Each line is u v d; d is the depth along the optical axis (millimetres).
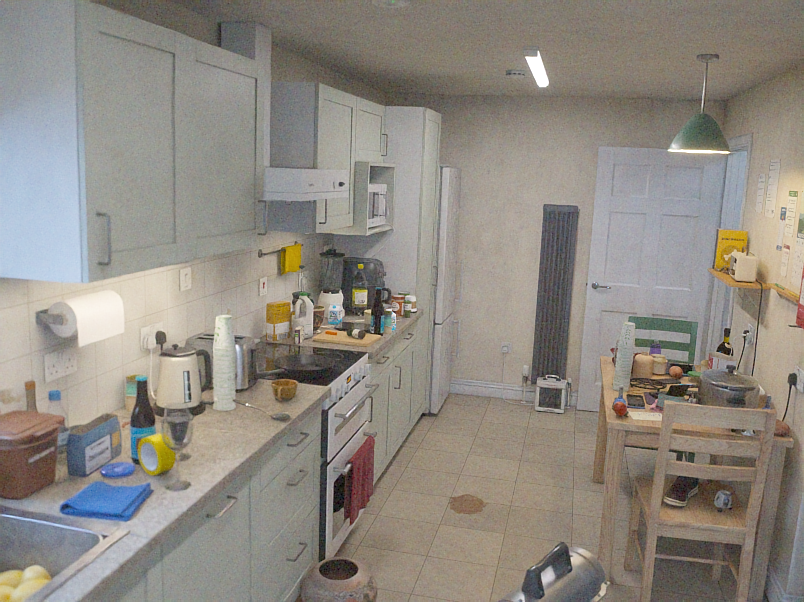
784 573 3008
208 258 3130
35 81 1797
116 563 1582
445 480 4273
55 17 1756
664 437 2780
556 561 2678
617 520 3847
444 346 5403
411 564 3338
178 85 2193
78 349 2331
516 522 3786
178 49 2175
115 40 1888
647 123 5307
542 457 4680
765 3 2312
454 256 5520
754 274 3674
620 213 5345
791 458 3065
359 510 3278
